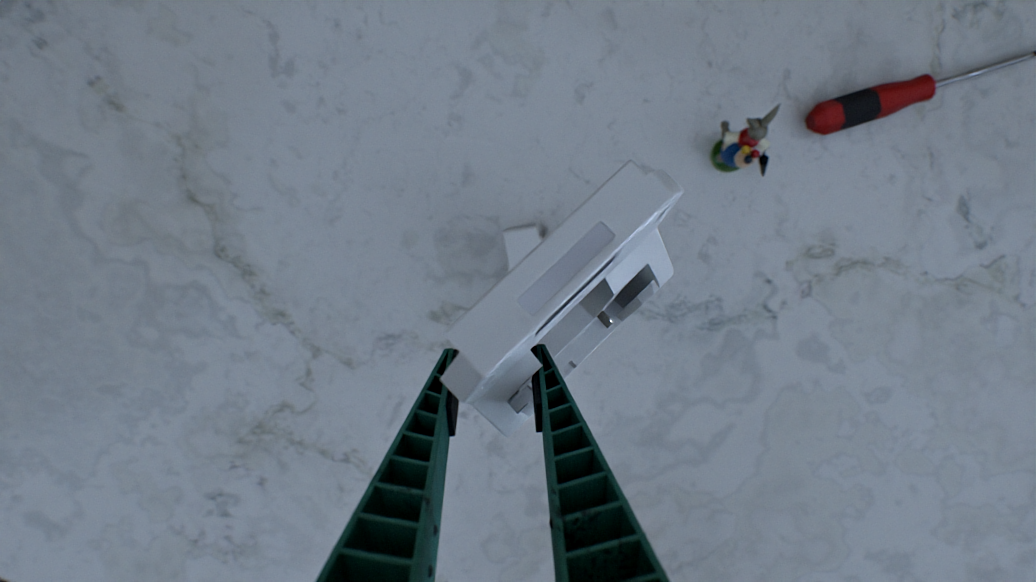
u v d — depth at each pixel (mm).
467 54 489
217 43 492
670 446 535
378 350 528
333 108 497
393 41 489
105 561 564
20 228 518
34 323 530
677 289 514
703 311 516
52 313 529
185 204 512
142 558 562
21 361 536
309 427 540
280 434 541
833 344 518
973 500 537
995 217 499
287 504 551
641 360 524
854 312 514
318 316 524
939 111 488
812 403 527
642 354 523
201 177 508
